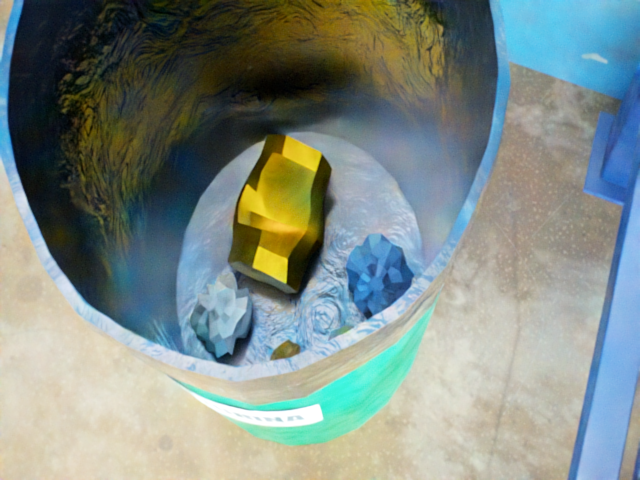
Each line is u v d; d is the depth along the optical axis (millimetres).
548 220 875
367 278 823
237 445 838
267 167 840
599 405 659
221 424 844
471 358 845
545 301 855
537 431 824
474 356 846
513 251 870
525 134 900
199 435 843
